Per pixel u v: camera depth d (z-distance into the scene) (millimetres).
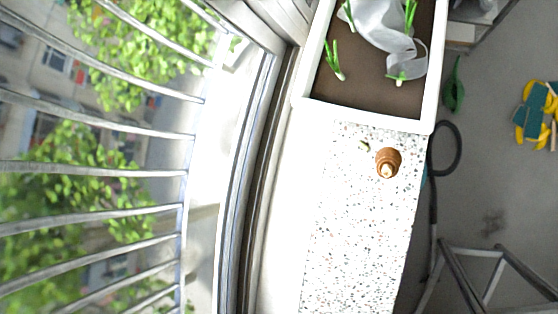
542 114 1334
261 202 428
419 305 781
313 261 398
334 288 363
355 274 386
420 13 562
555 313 333
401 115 462
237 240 357
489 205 1170
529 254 982
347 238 433
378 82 491
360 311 329
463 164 1295
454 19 1175
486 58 1589
